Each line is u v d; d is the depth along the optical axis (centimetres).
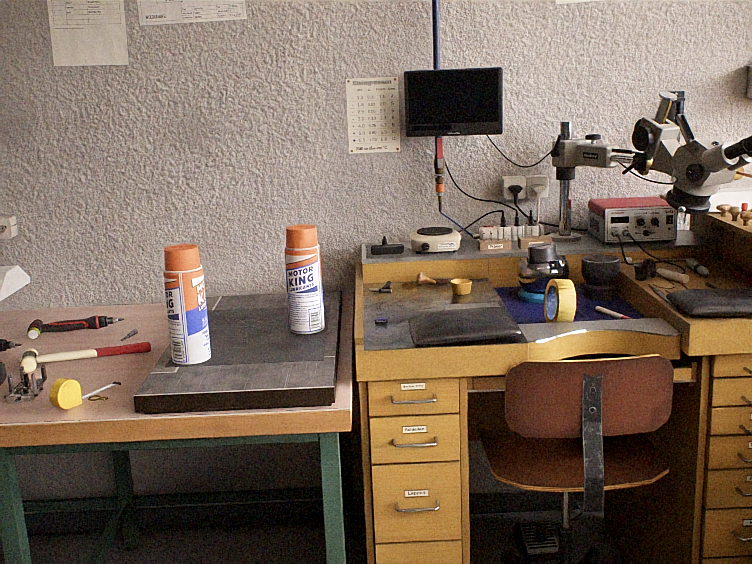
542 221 252.7
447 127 235.9
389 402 180.8
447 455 184.0
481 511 274.4
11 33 237.2
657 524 215.3
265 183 248.5
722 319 175.0
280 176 248.1
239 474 270.7
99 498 259.5
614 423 178.1
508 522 268.7
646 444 200.1
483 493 273.2
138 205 249.4
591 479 177.3
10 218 246.1
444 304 207.4
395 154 247.2
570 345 182.7
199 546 262.6
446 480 185.4
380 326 191.9
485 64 241.5
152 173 247.2
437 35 232.7
